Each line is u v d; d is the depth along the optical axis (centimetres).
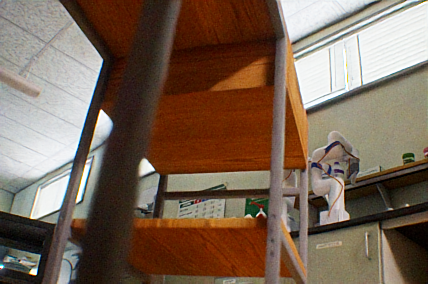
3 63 441.6
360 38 344.9
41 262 282.0
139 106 29.9
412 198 254.2
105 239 25.5
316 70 365.4
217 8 100.9
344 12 353.3
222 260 109.3
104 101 111.8
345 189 264.0
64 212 95.0
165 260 114.1
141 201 456.1
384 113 293.4
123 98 30.7
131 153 28.3
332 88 344.1
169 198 144.4
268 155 130.8
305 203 131.5
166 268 122.4
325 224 209.5
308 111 342.7
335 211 210.9
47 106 512.7
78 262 25.1
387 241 193.1
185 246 100.7
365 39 340.5
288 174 257.3
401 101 287.5
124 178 27.3
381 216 190.4
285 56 102.2
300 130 121.6
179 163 139.8
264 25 104.8
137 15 104.3
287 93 103.2
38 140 592.1
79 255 25.3
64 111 520.4
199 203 390.1
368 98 308.3
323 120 329.8
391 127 285.0
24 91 415.1
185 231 90.7
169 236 94.8
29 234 325.0
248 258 105.8
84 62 434.8
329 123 324.4
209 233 90.6
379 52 325.6
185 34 109.4
